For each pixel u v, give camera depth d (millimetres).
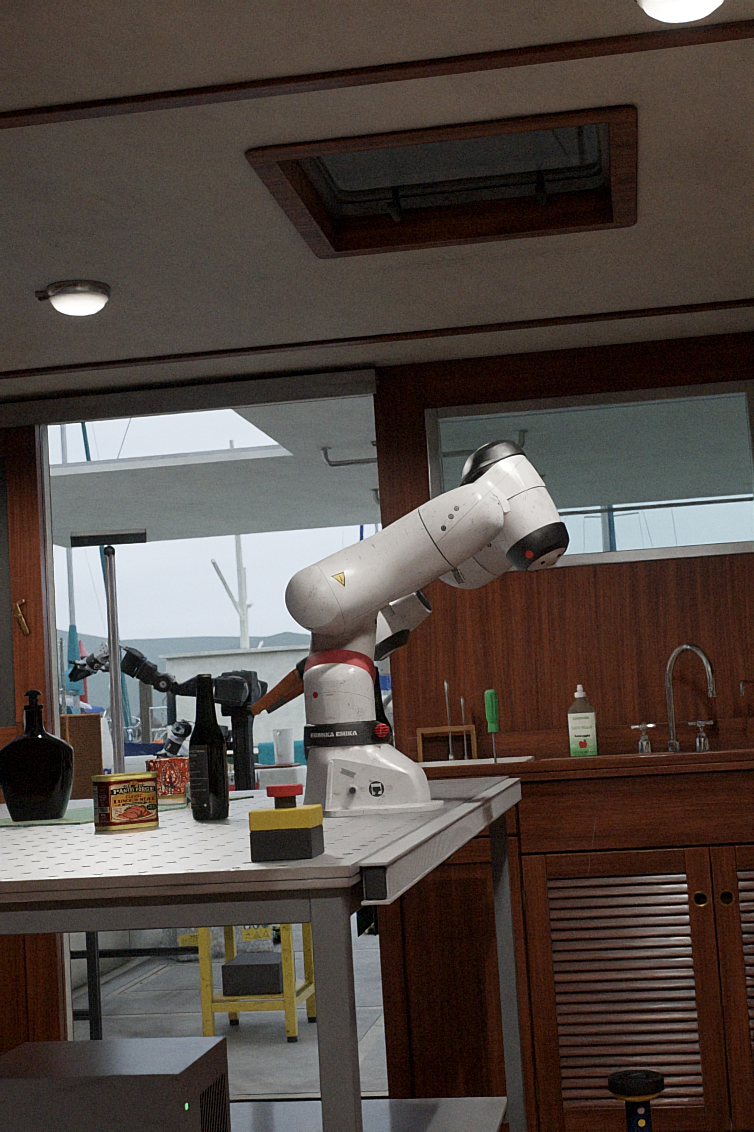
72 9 2211
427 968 3776
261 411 5667
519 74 2535
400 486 4555
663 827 3713
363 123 2703
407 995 3778
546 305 4010
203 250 3368
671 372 4461
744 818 3686
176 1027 5690
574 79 2569
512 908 3750
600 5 2302
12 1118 2557
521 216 3342
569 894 3735
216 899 1654
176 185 2955
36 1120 2550
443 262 3569
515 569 4478
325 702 2470
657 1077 3195
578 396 4490
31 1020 4539
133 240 3270
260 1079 4778
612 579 4439
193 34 2315
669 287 3908
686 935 3694
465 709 4473
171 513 8211
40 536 4662
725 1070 3645
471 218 3359
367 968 6756
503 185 3346
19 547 4661
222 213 3133
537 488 2516
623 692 4409
